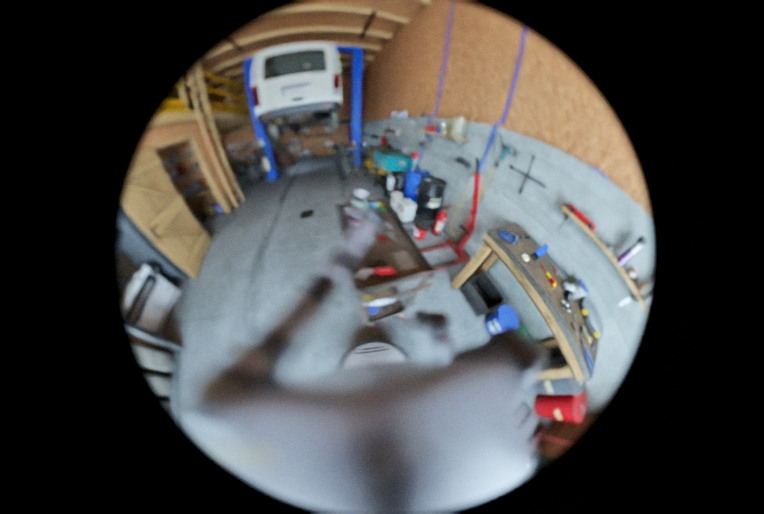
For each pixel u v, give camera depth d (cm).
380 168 297.7
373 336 111.8
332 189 297.9
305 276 145.6
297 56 97.0
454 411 6.0
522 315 107.1
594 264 39.1
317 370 86.3
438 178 191.6
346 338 108.3
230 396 5.7
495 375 7.6
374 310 110.9
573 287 48.6
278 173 417.4
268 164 318.8
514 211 104.1
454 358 19.1
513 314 101.6
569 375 26.7
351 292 138.9
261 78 85.2
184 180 132.8
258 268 144.0
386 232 85.0
